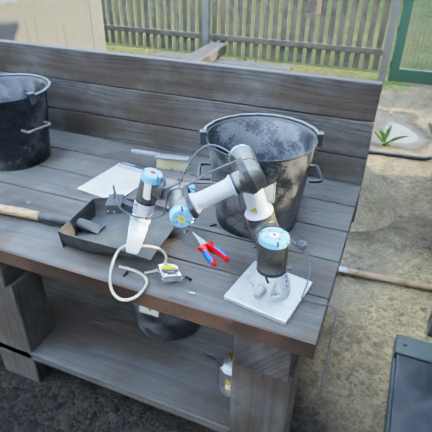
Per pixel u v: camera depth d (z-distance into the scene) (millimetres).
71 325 2133
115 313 2197
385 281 2664
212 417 1741
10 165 2143
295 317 1374
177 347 2023
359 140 1953
